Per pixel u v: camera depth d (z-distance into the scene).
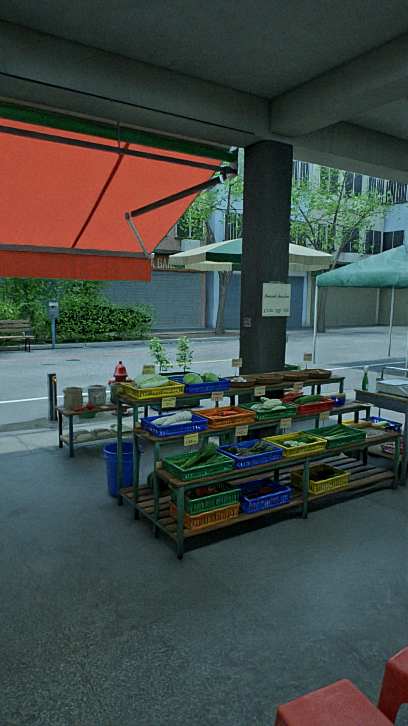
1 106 3.489
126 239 5.625
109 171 4.456
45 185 4.422
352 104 3.662
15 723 1.900
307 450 3.613
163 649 2.307
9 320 13.866
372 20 3.031
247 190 4.550
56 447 5.313
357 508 3.878
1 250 5.159
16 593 2.722
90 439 5.145
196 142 4.499
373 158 5.059
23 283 15.614
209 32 3.194
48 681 2.108
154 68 3.660
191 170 4.726
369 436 4.093
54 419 6.451
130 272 5.982
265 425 3.784
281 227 4.503
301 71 3.730
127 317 16.644
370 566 3.044
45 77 3.255
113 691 2.060
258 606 2.637
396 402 4.353
